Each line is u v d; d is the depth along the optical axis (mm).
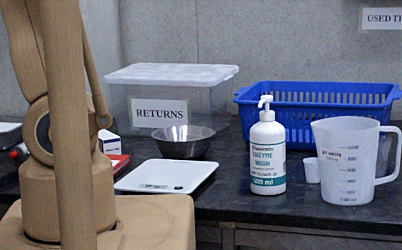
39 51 1307
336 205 1636
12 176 1881
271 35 2317
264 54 2338
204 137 2043
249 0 2312
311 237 1617
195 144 1947
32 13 1296
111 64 2414
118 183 1768
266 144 1676
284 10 2288
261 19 2315
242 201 1680
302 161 1929
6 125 2113
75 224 1191
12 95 2157
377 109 1917
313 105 1949
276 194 1708
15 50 1304
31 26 1301
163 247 1323
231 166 1915
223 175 1852
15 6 1292
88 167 1183
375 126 1646
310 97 2196
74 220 1189
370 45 2238
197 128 2060
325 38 2272
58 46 1125
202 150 1971
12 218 1492
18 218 1490
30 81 1318
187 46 2405
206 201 1689
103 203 1367
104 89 2378
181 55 2418
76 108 1151
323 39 2274
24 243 1370
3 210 1834
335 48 2270
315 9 2260
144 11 2420
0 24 2115
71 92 1143
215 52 2382
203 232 1690
